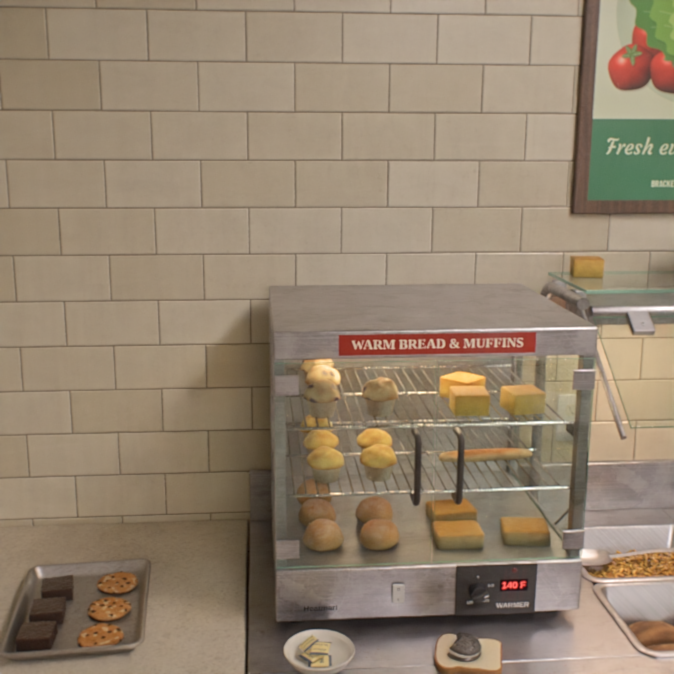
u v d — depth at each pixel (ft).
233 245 6.518
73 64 6.154
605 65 6.409
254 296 6.614
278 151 6.400
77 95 6.200
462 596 5.392
